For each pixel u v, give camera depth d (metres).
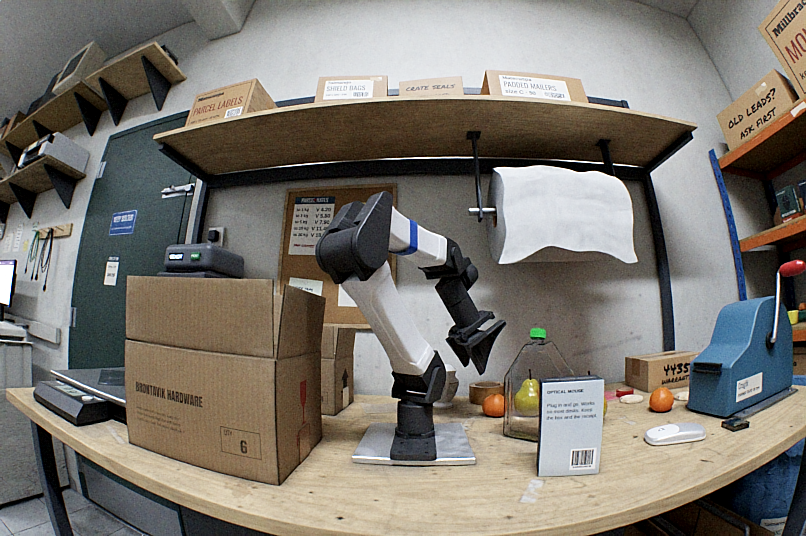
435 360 0.527
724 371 0.379
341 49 1.247
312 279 1.013
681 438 0.333
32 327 1.046
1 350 0.694
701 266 0.929
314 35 1.287
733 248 0.910
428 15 1.268
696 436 0.321
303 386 0.443
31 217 1.264
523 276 0.978
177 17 1.398
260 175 1.079
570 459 0.336
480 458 0.430
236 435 0.335
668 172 1.021
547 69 1.156
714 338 0.473
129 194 1.176
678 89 1.111
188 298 0.368
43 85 1.434
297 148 0.965
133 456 0.295
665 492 0.227
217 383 0.350
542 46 1.189
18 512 0.437
